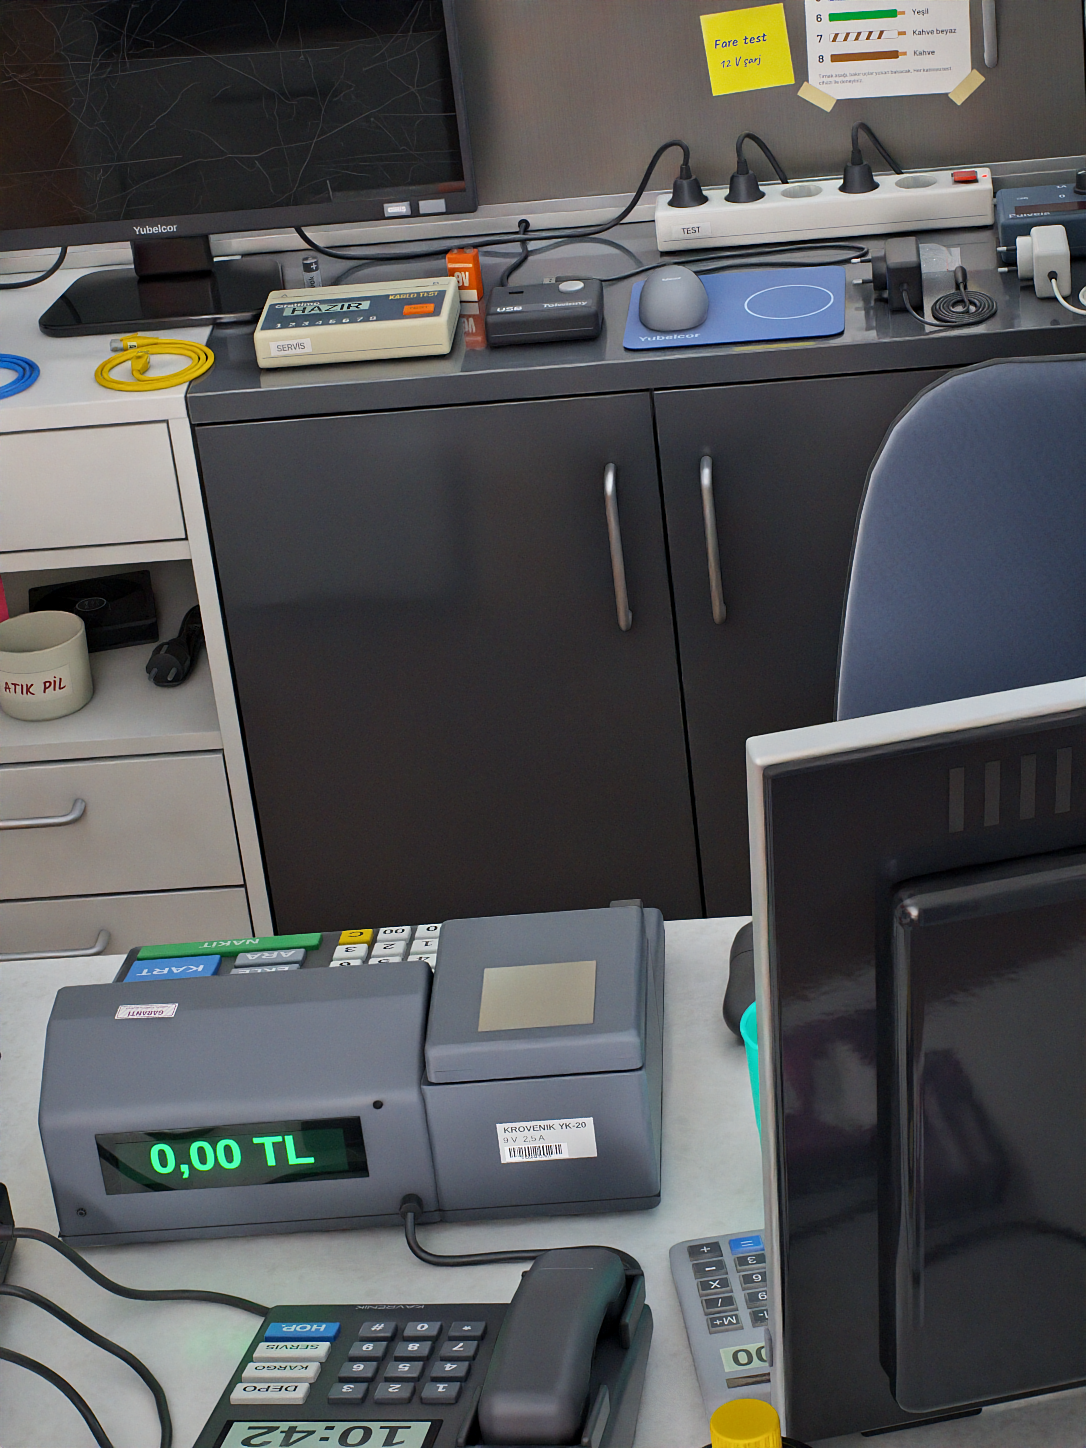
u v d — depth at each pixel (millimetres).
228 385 3105
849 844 1456
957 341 3028
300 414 3098
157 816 3294
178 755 3269
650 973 1950
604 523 3130
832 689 3190
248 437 3115
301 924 3337
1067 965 1493
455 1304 1797
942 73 3290
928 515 2353
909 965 1477
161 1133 1869
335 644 3201
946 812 1455
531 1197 1880
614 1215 1892
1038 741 1441
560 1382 1624
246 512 3148
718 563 3103
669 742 3224
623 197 3359
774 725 3210
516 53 3308
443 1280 1856
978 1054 1516
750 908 3298
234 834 3298
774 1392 1680
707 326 3097
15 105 3224
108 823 3301
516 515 3132
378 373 3091
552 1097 1851
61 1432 1777
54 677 3292
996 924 1470
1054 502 2348
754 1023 1878
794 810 1438
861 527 2369
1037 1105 1543
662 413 3079
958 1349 1634
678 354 3053
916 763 1436
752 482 3103
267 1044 1884
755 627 3167
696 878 3287
